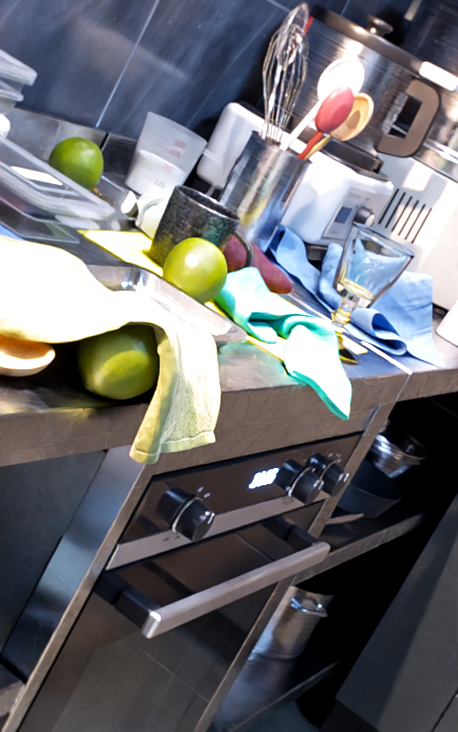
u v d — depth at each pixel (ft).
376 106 7.054
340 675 9.979
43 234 4.830
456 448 10.348
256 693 7.607
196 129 7.346
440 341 7.077
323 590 8.525
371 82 6.987
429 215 7.736
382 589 10.150
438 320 7.723
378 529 7.487
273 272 5.770
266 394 4.460
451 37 7.711
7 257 3.980
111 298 3.475
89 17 5.964
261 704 7.517
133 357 3.410
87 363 3.439
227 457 4.567
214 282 4.808
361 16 8.306
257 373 4.548
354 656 8.970
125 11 6.170
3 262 3.843
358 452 5.918
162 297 4.758
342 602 9.509
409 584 8.502
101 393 3.473
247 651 6.231
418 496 8.502
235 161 7.068
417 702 8.504
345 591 9.731
